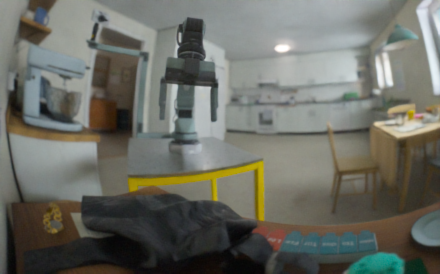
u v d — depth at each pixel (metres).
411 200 0.843
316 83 5.076
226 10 2.725
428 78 1.850
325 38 4.103
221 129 4.015
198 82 0.383
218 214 0.284
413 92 2.291
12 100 0.406
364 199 1.167
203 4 2.526
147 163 0.552
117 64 4.129
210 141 1.037
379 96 3.756
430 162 0.822
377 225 0.179
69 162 0.405
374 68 4.530
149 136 0.730
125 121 3.665
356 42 4.493
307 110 4.694
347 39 4.217
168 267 0.088
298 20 3.115
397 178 1.319
